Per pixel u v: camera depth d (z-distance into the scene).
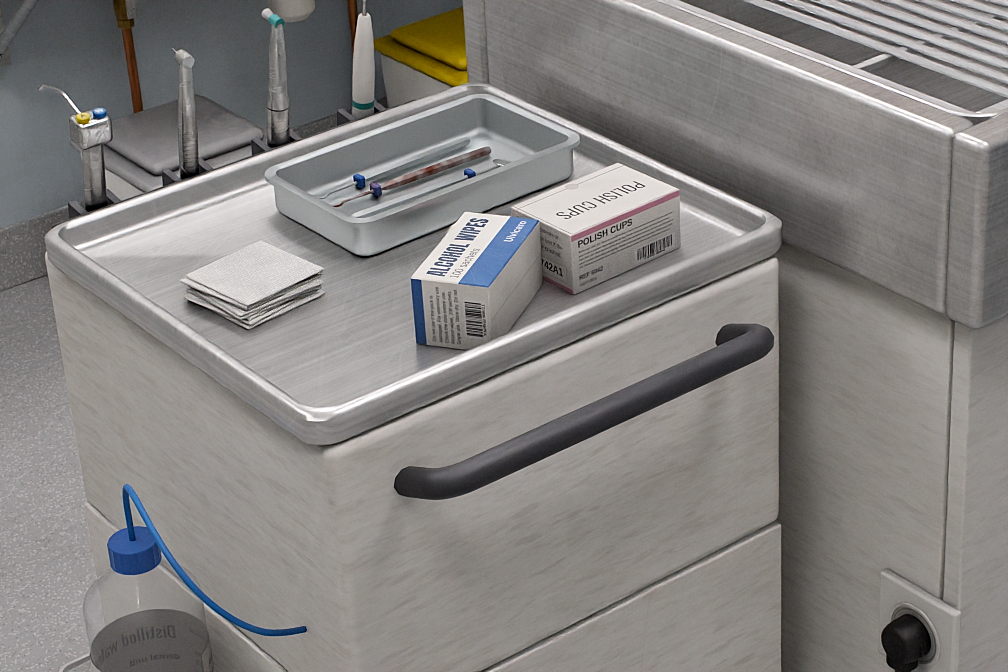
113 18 3.498
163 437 1.794
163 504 1.841
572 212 1.745
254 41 3.669
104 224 1.860
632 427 1.749
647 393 1.659
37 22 3.422
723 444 1.821
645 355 1.729
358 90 2.052
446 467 1.585
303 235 1.851
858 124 1.722
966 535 1.830
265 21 3.668
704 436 1.804
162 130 3.294
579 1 1.950
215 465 1.732
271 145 2.022
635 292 1.698
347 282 1.776
